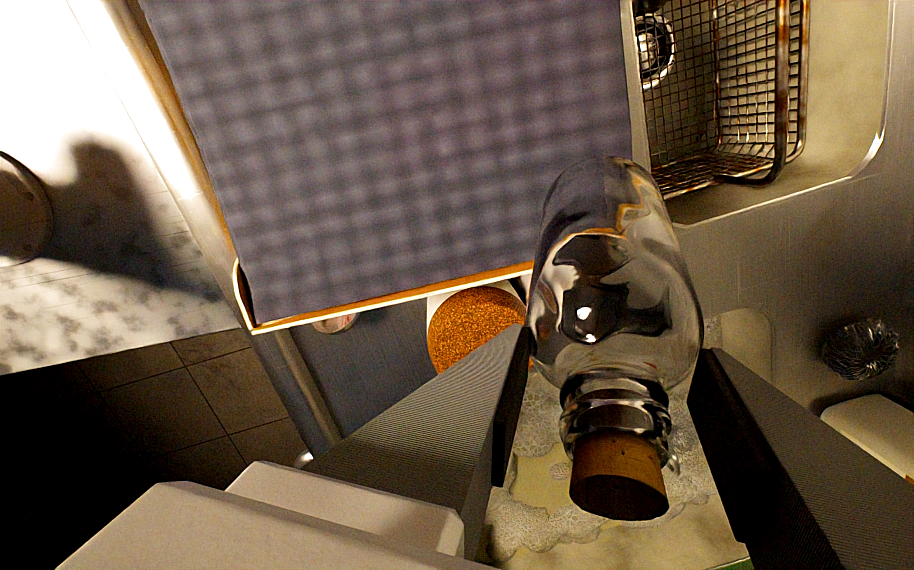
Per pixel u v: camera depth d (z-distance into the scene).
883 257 0.428
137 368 1.310
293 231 0.196
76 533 1.498
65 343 0.457
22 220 0.397
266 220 0.194
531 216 0.200
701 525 0.622
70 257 0.427
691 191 0.451
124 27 0.281
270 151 0.186
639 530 0.640
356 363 0.405
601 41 0.178
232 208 0.192
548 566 0.628
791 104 0.457
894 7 0.346
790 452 0.054
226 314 0.465
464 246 0.202
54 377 1.292
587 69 0.181
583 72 0.182
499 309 0.275
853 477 0.050
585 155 0.192
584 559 0.623
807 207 0.399
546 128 0.187
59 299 0.440
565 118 0.186
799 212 0.400
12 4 0.353
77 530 1.494
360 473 0.050
